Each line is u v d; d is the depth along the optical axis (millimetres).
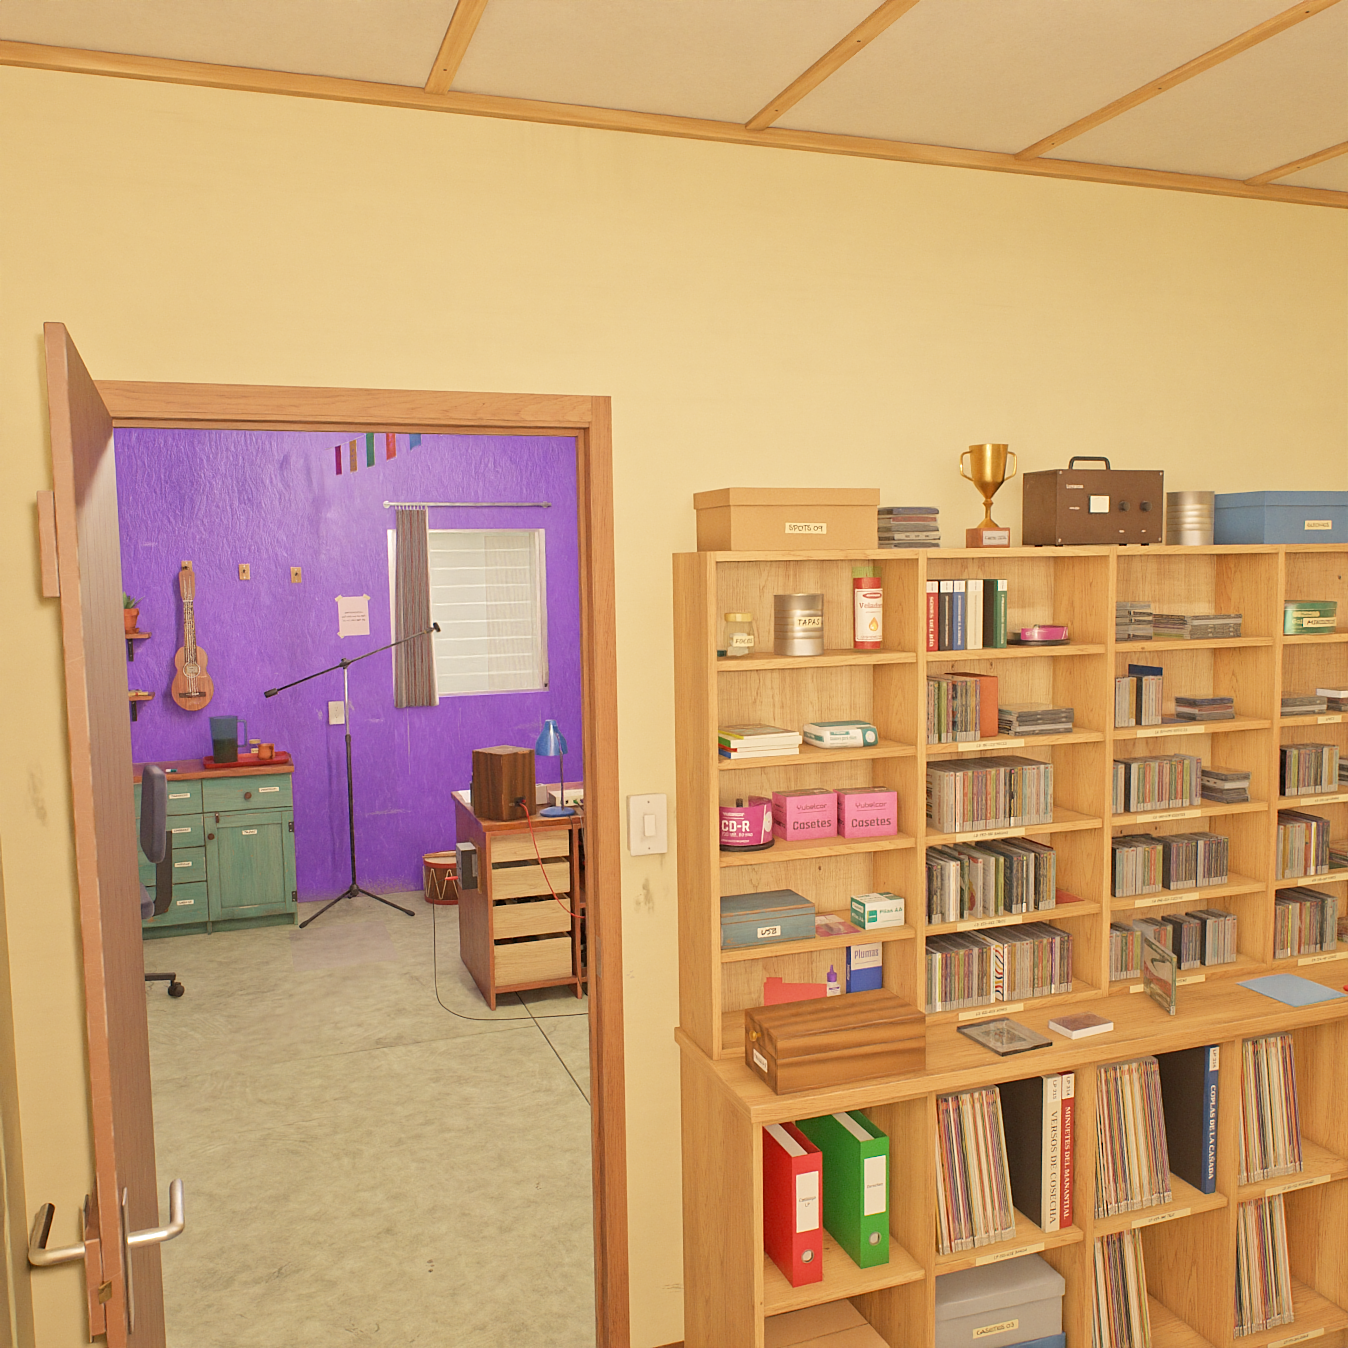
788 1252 2273
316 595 6371
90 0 1812
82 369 1458
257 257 2119
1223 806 2706
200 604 6186
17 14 1854
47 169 2001
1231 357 2837
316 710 6420
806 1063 2186
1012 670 2699
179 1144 3780
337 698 6450
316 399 2168
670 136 2343
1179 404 2799
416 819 6644
